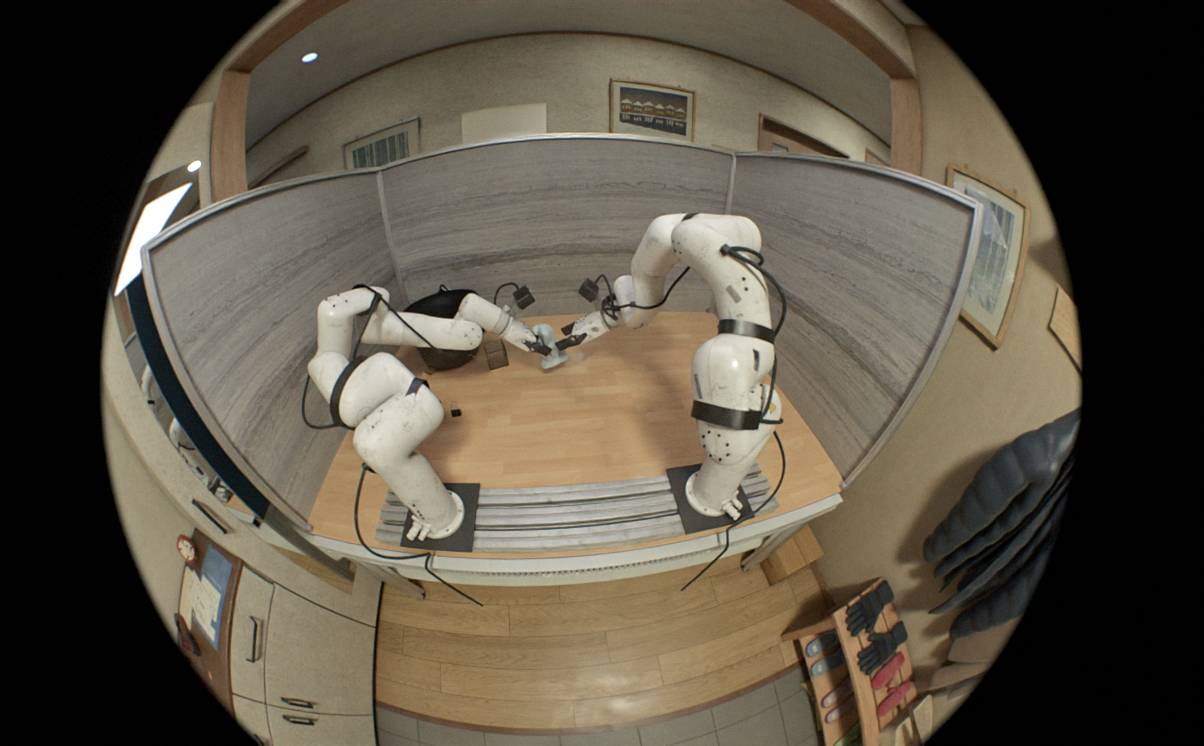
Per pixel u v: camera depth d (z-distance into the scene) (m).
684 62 1.016
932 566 0.391
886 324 0.505
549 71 1.036
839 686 0.439
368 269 0.951
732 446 0.397
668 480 0.687
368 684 0.517
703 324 1.400
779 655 0.748
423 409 0.445
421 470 0.465
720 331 0.415
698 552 0.591
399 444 0.405
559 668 0.819
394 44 0.571
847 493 0.918
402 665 0.707
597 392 1.001
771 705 0.558
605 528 0.590
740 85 1.091
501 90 1.075
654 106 1.216
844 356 0.674
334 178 0.616
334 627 0.539
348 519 0.576
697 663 0.805
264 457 0.425
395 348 1.207
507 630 0.939
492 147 0.928
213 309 0.261
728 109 1.217
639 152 1.005
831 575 0.908
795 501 0.642
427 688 0.651
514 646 0.884
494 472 0.745
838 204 0.571
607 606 1.046
